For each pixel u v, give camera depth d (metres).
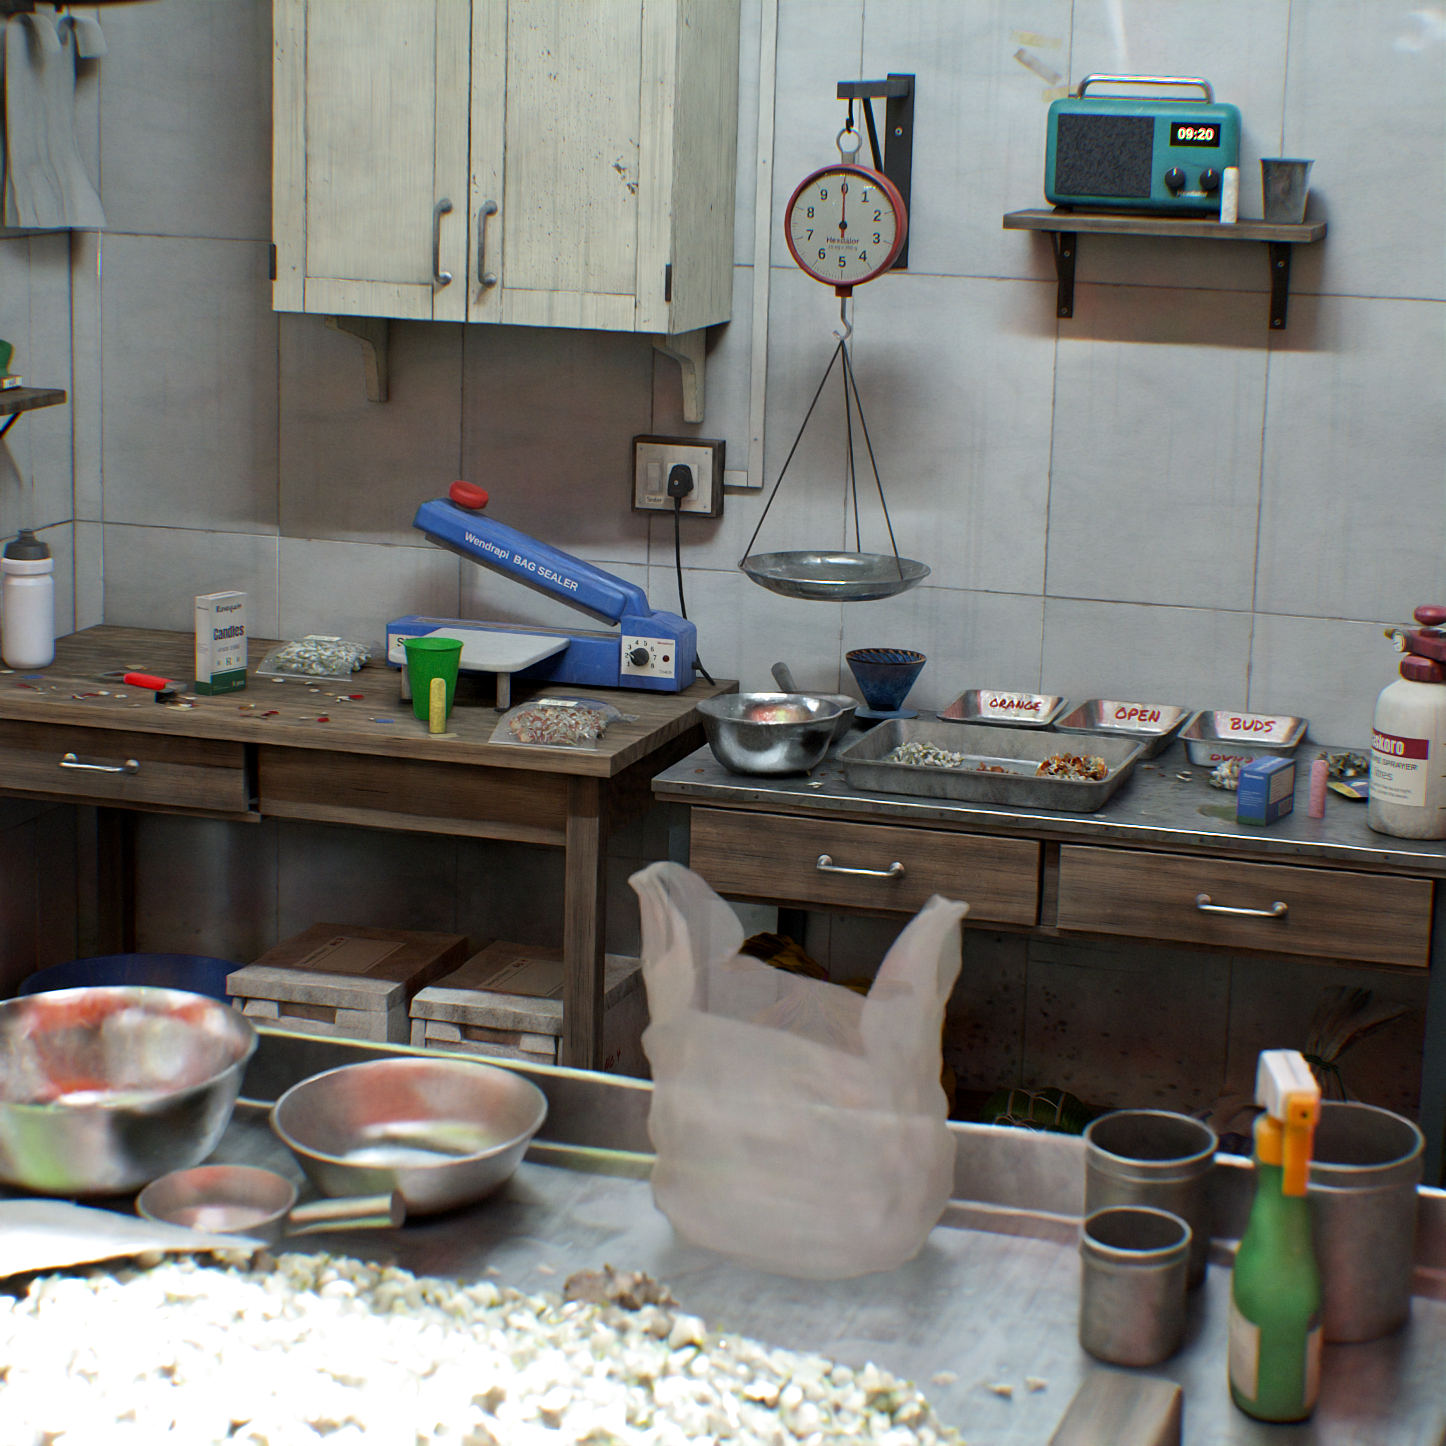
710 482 4.952
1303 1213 2.078
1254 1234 2.083
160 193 5.178
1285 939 4.254
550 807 4.582
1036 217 4.618
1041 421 4.834
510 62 4.673
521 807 4.595
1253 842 4.239
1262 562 4.776
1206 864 4.267
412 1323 1.943
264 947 5.364
